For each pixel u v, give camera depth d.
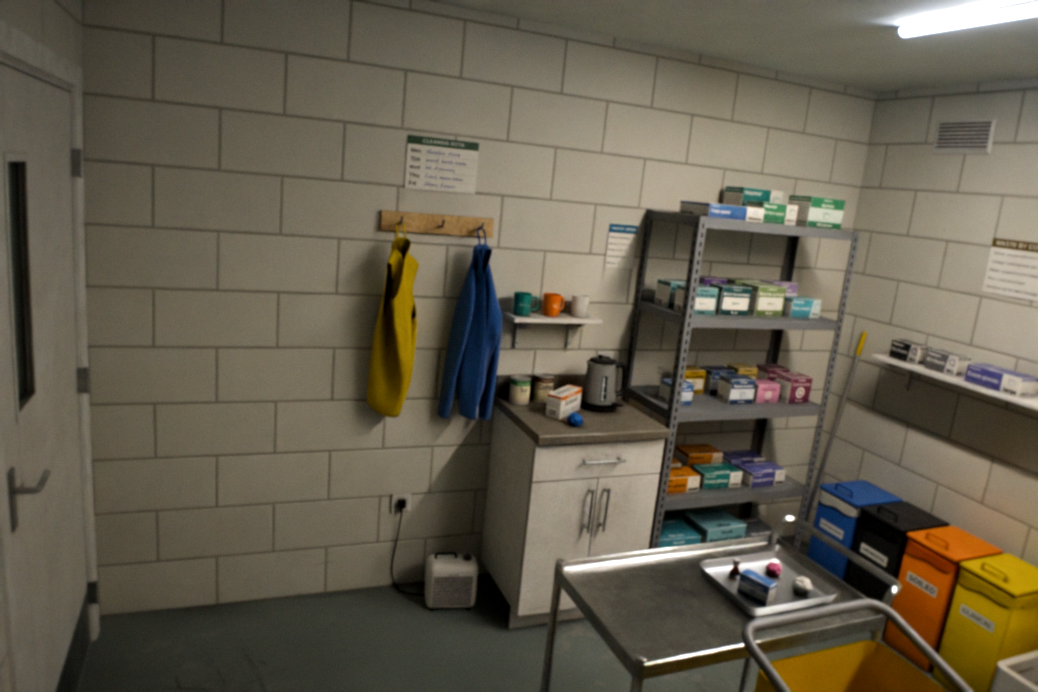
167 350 2.698
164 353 2.697
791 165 3.567
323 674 2.644
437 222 2.951
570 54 3.015
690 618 1.749
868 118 3.682
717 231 3.493
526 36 2.929
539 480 2.848
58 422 2.162
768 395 3.418
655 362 3.535
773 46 2.926
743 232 3.552
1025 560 2.935
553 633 1.943
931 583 2.965
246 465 2.909
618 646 1.592
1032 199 2.929
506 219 3.080
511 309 3.185
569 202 3.171
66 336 2.262
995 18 2.083
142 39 2.436
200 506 2.878
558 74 3.016
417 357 3.075
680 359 3.062
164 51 2.469
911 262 3.477
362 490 3.121
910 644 3.050
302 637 2.844
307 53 2.641
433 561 3.101
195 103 2.543
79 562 2.468
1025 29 2.254
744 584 1.861
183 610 2.928
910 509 3.330
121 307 2.606
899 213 3.543
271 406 2.893
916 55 2.790
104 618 2.817
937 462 3.332
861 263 3.761
